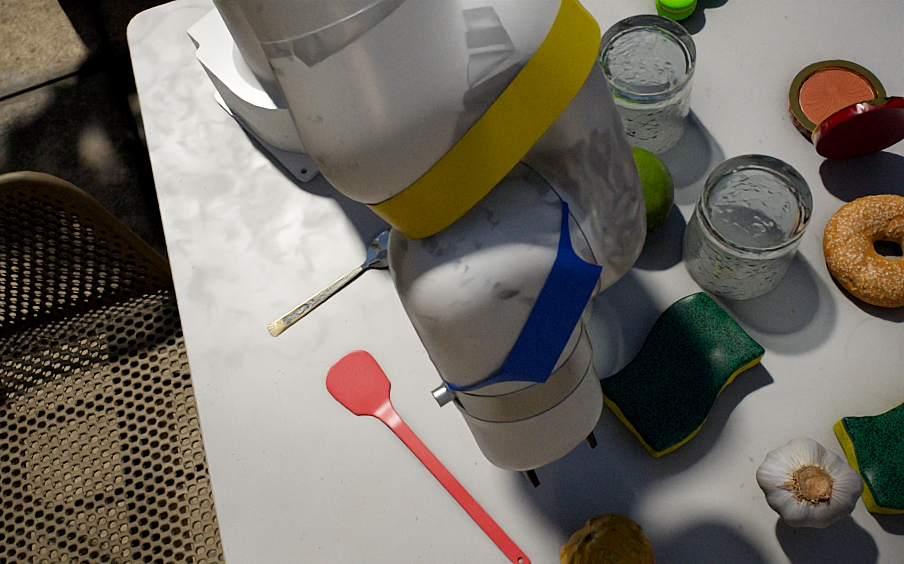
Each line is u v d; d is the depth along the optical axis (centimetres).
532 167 41.3
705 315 66.3
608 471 65.3
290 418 69.7
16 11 188.0
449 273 38.5
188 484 98.5
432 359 43.8
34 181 92.6
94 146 172.3
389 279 73.3
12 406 153.4
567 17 36.5
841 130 67.8
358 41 33.2
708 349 65.5
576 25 36.8
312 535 66.0
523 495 65.4
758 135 74.4
